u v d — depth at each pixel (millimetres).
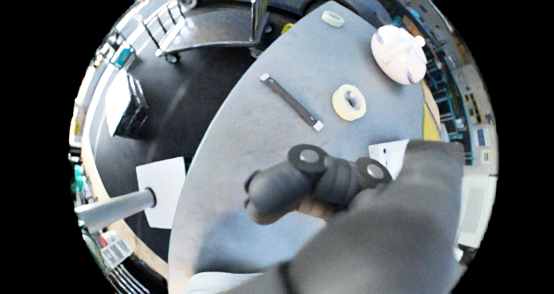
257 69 165
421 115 258
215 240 147
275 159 166
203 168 149
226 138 155
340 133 186
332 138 183
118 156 688
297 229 169
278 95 169
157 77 822
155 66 802
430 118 273
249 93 162
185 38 628
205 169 149
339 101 168
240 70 1010
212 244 145
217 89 970
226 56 984
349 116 174
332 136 183
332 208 68
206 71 947
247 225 156
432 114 283
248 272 153
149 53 746
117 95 419
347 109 168
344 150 186
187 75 907
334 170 51
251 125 162
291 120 171
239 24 726
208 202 148
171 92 875
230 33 712
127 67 631
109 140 622
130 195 371
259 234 159
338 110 180
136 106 596
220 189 152
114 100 408
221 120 154
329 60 189
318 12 198
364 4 470
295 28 181
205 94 949
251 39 741
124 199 307
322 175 51
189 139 918
